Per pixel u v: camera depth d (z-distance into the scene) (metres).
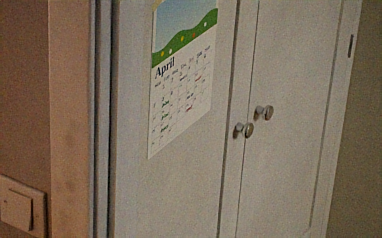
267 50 2.113
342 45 2.490
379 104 2.612
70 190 1.503
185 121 1.908
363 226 2.803
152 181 1.877
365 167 2.717
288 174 2.483
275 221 2.513
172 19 1.740
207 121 1.995
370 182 2.729
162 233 1.986
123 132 1.475
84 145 1.447
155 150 1.843
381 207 2.744
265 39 2.086
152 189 1.888
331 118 2.598
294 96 2.348
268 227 2.484
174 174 1.946
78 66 1.388
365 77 2.600
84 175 1.474
